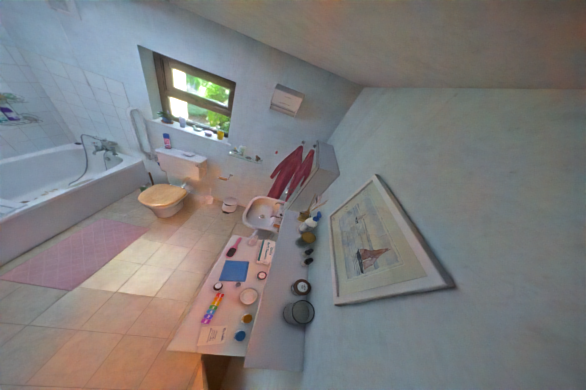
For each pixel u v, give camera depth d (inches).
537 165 9.47
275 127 65.43
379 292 14.08
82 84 58.99
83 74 55.82
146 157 82.87
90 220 71.21
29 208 50.88
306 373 18.87
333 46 21.08
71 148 74.39
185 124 69.63
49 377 40.37
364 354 13.72
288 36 25.82
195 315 36.89
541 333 7.09
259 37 39.20
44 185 71.11
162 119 68.76
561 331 6.72
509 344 7.68
